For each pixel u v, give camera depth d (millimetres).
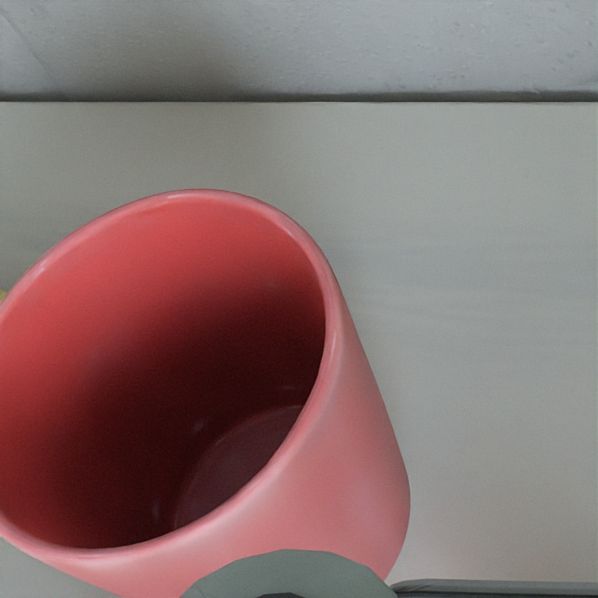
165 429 458
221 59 567
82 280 424
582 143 497
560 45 501
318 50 544
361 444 381
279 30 541
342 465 372
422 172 516
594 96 517
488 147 512
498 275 478
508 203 494
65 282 422
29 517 385
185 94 593
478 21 504
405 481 430
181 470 463
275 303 432
